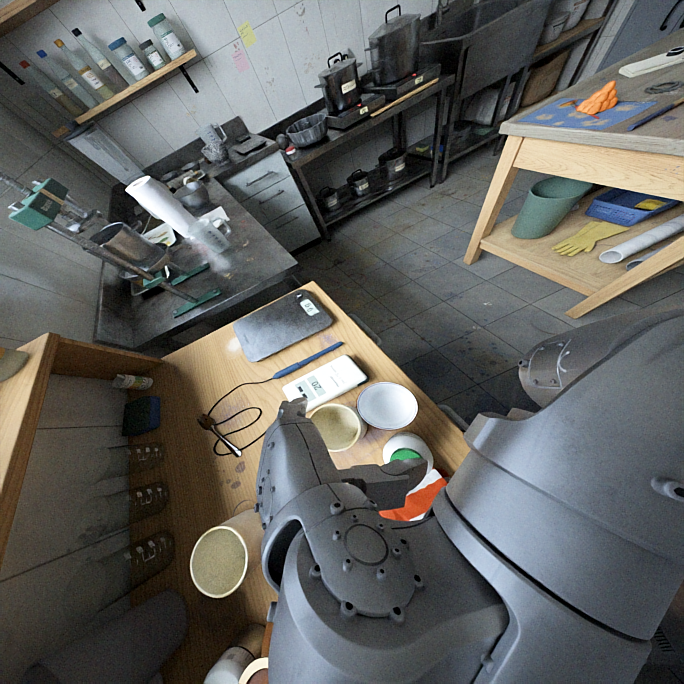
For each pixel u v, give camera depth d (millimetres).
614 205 987
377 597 66
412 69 1282
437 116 1466
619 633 57
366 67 1484
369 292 1555
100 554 346
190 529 358
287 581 72
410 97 1294
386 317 1414
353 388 395
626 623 56
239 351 519
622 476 61
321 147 1323
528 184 1619
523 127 727
